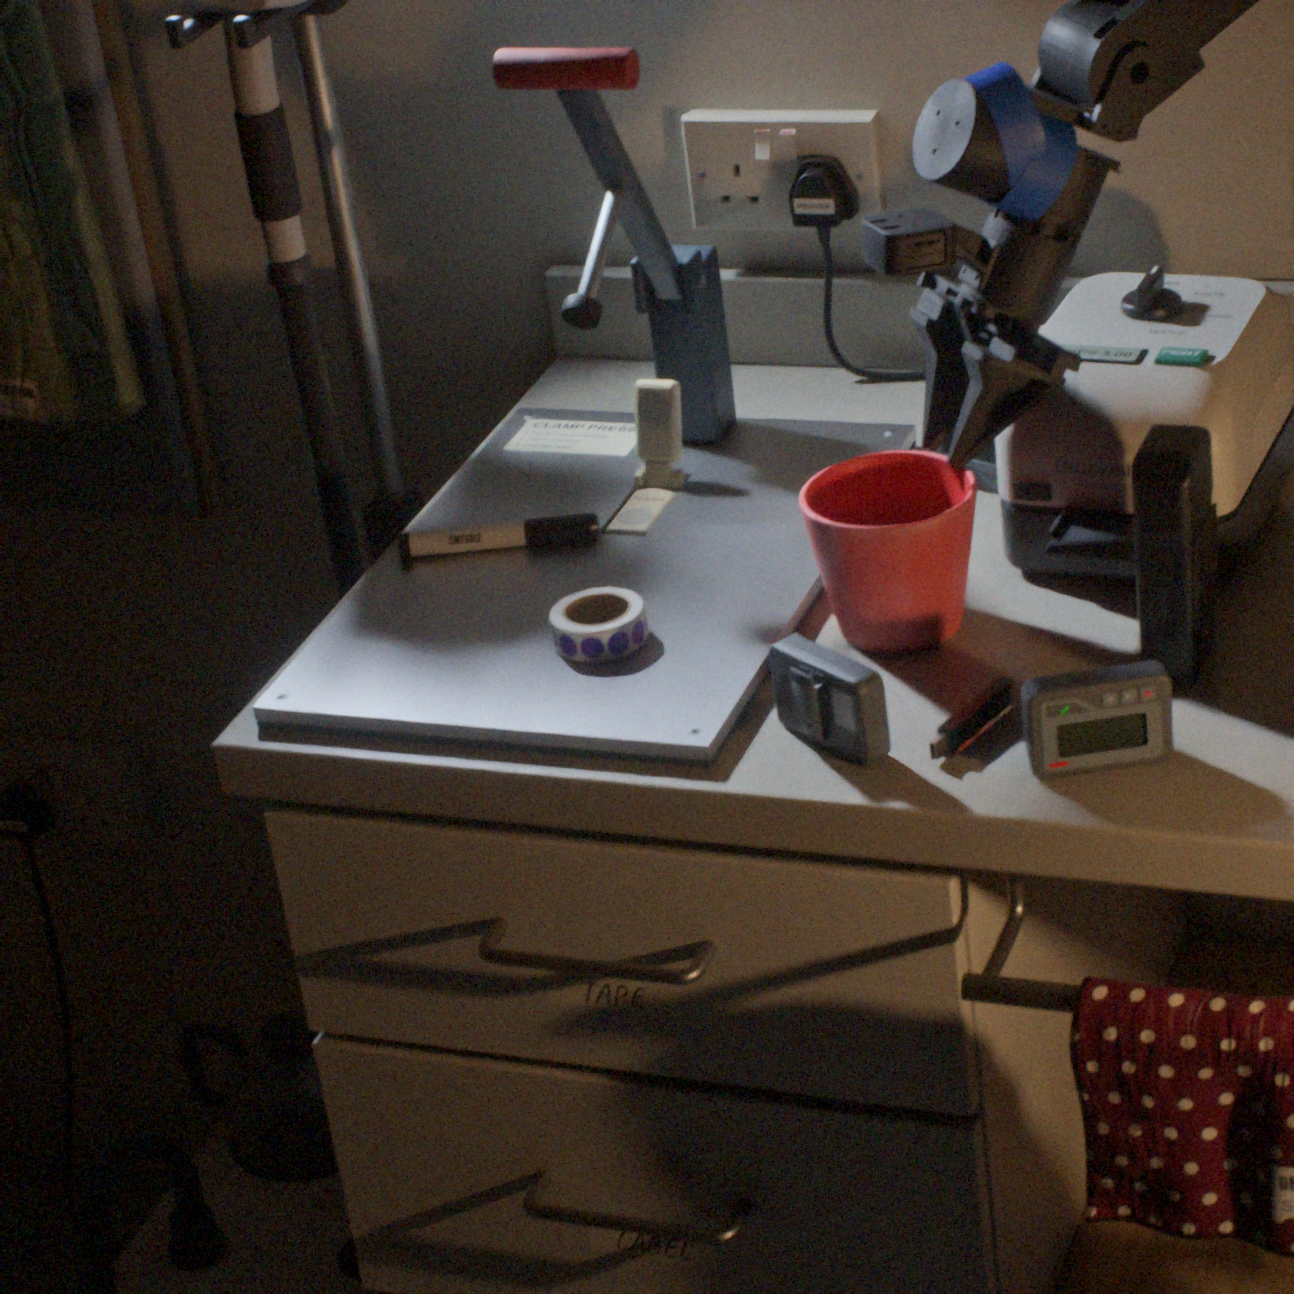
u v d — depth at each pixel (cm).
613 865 187.1
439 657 193.6
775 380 228.1
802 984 186.4
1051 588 194.7
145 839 281.6
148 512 256.1
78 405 245.5
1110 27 179.8
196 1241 250.6
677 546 202.9
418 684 190.8
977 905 183.7
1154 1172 172.4
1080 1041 169.6
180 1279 250.6
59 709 277.4
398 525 232.4
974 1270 192.8
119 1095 298.8
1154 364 189.1
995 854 173.4
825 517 191.8
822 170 219.4
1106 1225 214.2
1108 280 201.4
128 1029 294.8
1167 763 174.9
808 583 196.0
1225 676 182.5
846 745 179.0
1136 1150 172.0
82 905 288.7
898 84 218.2
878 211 221.4
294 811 195.2
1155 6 179.1
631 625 190.0
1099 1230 213.9
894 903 180.8
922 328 188.9
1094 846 170.7
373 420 229.7
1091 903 212.1
